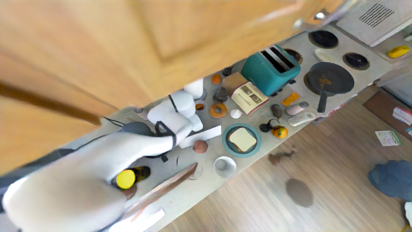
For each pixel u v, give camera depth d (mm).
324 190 1380
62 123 133
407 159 1529
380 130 1653
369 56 876
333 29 966
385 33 810
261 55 596
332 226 1267
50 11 66
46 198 152
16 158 141
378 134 1630
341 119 1691
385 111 1744
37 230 139
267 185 1380
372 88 1889
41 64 97
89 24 78
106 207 167
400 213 1326
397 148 1574
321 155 1514
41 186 159
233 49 185
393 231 1268
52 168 178
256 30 175
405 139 1619
